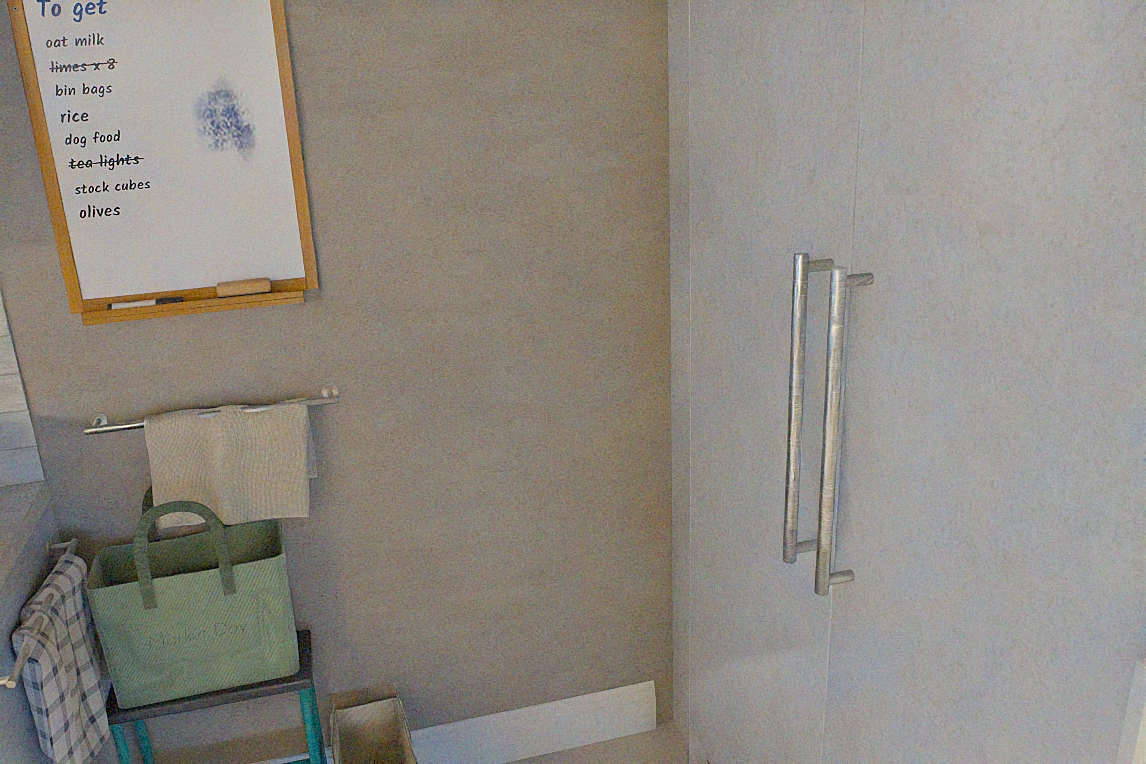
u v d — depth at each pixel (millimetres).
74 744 1577
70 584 1707
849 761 1519
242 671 1872
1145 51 821
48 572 1801
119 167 1721
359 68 1789
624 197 2007
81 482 1885
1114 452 915
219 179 1773
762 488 1712
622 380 2137
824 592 1423
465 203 1921
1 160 1674
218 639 1833
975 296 1086
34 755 1589
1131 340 878
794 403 1430
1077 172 915
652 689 2416
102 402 1849
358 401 1988
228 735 2146
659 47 1929
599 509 2224
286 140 1784
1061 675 1023
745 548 1821
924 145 1140
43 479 1856
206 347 1871
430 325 1980
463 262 1957
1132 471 896
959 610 1189
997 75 1003
